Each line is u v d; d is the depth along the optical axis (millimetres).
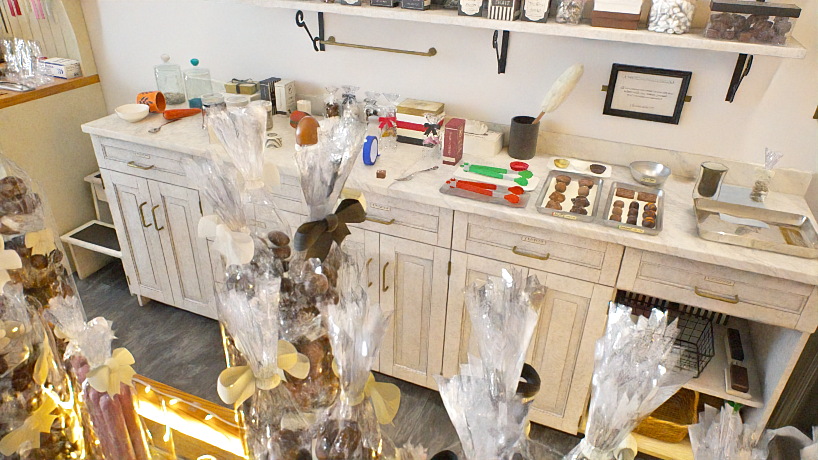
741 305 1490
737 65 1681
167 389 835
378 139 2040
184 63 2488
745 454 1718
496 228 1670
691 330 1935
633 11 1581
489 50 1949
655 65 1771
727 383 1697
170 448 809
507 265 1714
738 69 1685
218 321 2517
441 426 2041
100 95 2753
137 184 2202
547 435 2020
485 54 1961
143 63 2580
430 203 1686
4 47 2869
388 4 1850
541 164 1924
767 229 1546
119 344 2372
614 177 1844
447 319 1903
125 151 2151
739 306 1493
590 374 1778
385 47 2091
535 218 1576
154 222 2208
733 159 1802
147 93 2237
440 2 1932
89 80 2676
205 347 2372
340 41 2150
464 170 1832
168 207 2202
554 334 1766
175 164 2079
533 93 1958
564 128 1971
